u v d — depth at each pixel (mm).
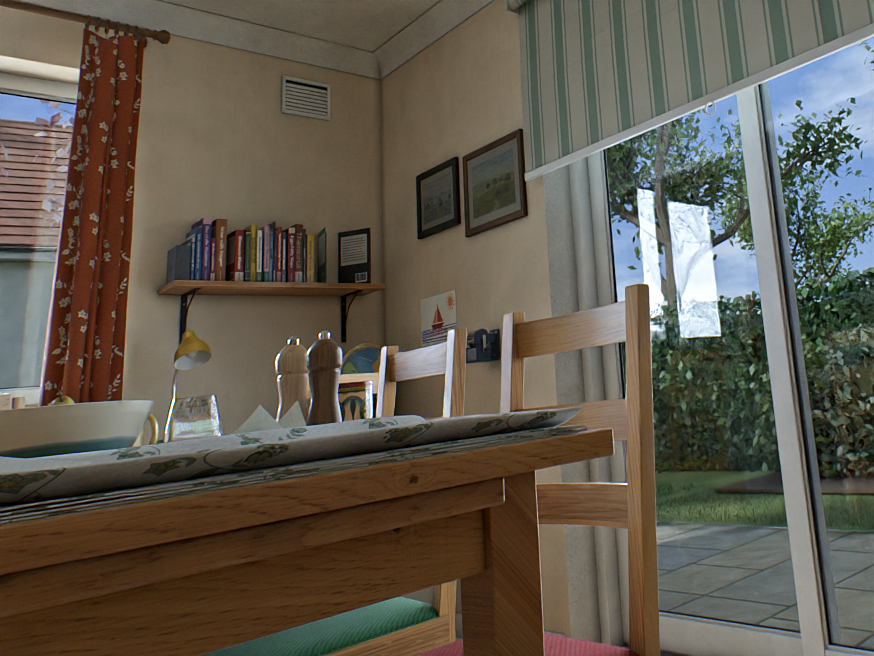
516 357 1536
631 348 1315
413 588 825
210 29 3546
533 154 3083
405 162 3873
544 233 3049
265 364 3426
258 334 3431
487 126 3399
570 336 1469
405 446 830
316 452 738
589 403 1393
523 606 900
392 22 3766
